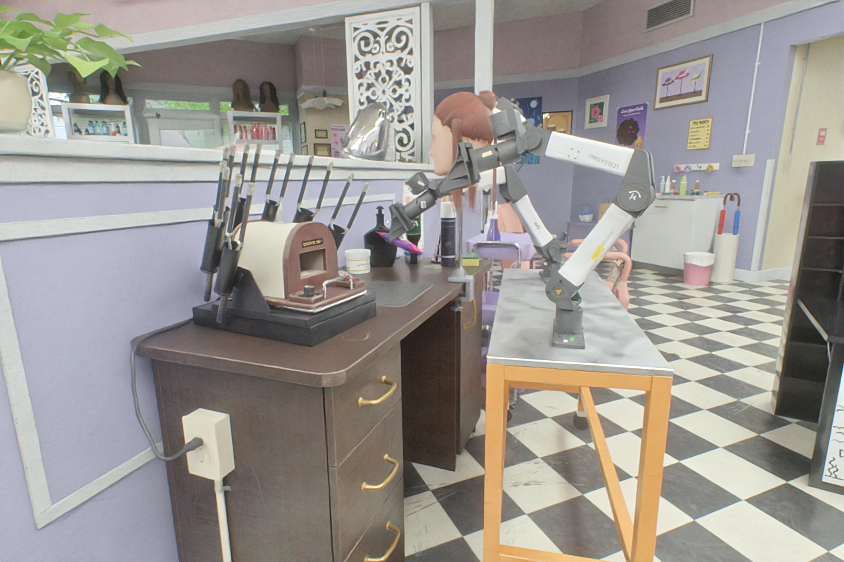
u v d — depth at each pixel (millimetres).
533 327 1189
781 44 4323
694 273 4604
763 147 4534
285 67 7920
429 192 1561
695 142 5137
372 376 991
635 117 5827
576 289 1069
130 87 7107
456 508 1551
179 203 1086
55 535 887
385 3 3850
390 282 1477
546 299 1459
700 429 2017
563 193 7032
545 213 7188
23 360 816
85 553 942
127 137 6802
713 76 4907
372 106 3459
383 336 981
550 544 1397
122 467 994
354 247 1863
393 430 1117
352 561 963
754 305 3902
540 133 1046
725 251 4679
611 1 6004
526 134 1056
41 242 829
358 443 957
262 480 952
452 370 1658
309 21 4186
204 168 1137
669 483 1668
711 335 3189
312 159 1137
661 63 5438
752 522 1482
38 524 853
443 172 1416
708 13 4898
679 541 1406
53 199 842
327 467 883
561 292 1083
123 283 973
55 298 856
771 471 1733
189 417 932
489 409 1023
